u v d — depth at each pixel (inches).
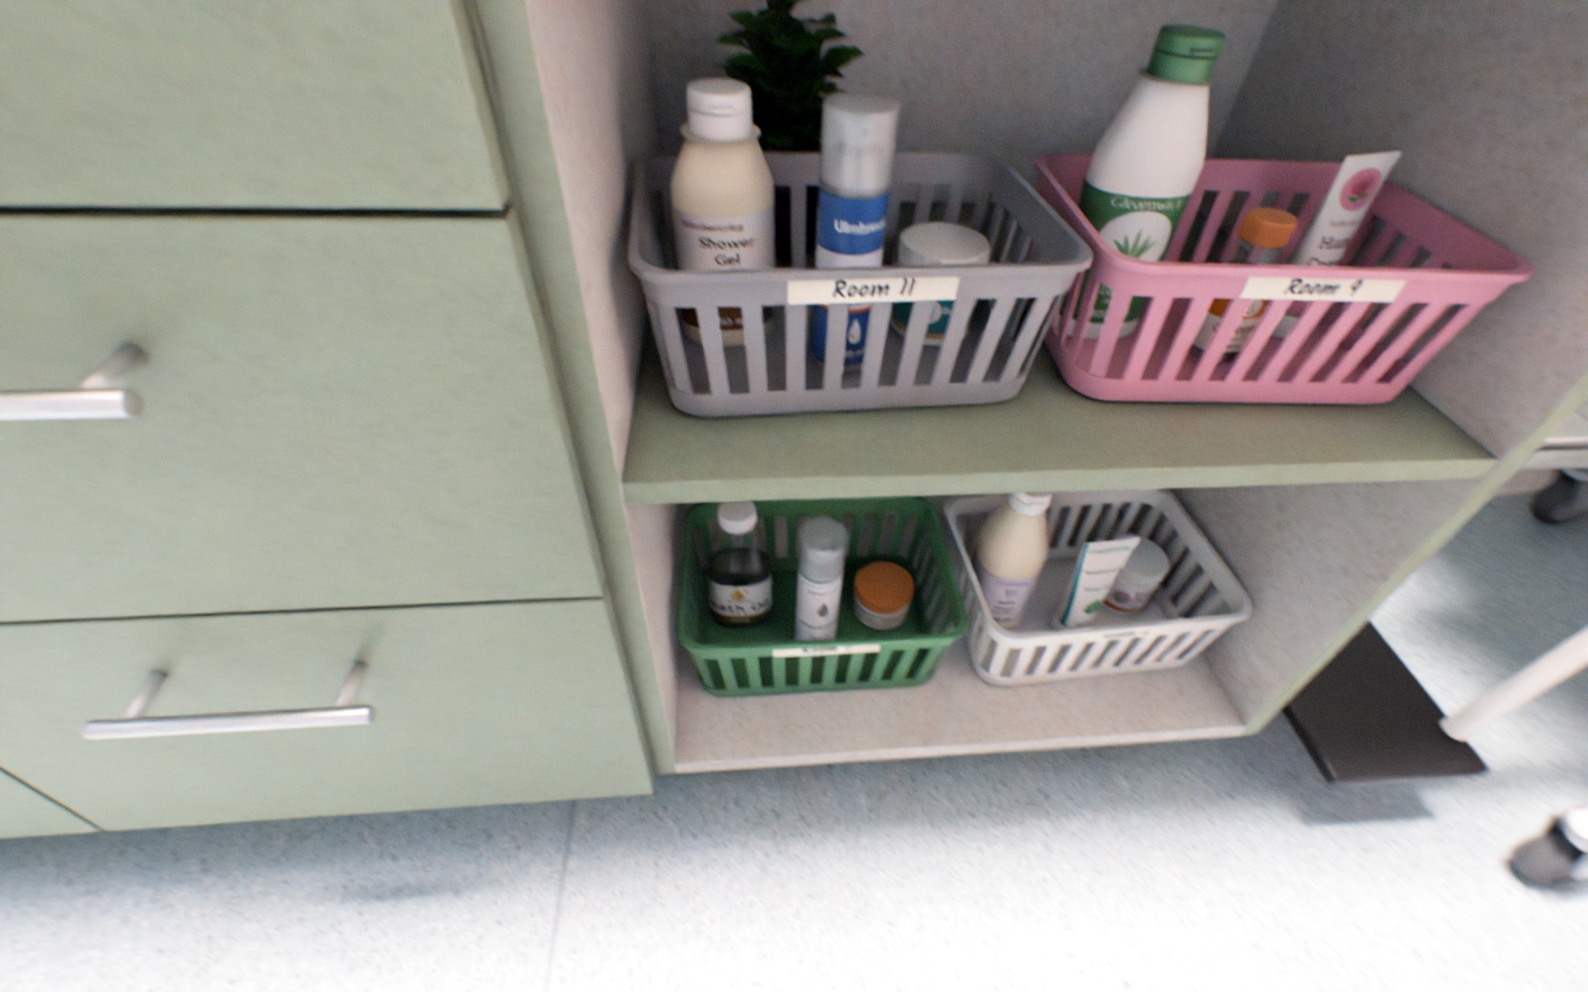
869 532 35.51
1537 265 17.70
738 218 18.07
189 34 9.26
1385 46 21.61
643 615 19.96
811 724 27.82
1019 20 25.57
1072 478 17.76
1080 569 28.33
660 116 26.71
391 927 26.22
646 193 19.00
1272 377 19.17
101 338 12.04
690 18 24.65
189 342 12.24
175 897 26.62
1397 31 21.21
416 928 26.23
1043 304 17.03
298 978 24.97
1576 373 16.94
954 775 31.39
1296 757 32.73
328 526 15.50
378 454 14.26
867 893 27.76
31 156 10.07
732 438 17.92
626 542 17.83
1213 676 30.25
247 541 15.60
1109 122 28.31
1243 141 27.73
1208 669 30.50
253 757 21.91
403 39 9.50
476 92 10.18
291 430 13.68
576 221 12.74
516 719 21.73
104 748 20.82
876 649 26.18
